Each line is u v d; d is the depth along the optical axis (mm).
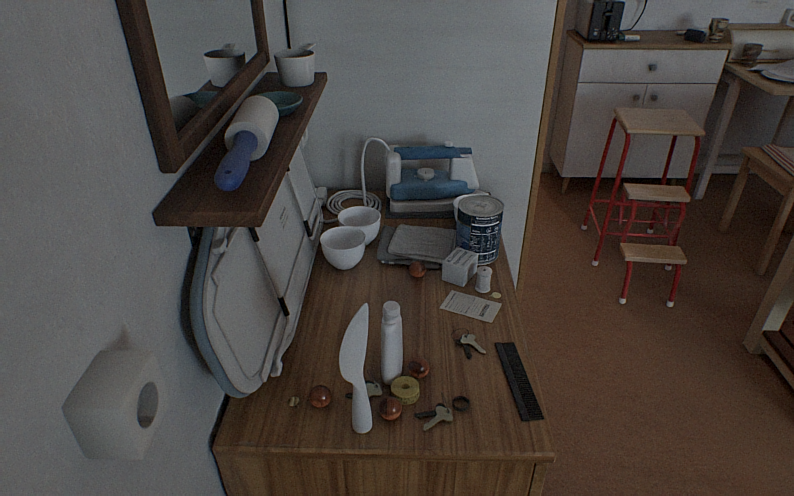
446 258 1031
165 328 613
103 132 485
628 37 2700
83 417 432
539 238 2771
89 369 461
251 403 793
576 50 2798
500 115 1266
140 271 555
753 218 2934
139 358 472
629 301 2342
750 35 2767
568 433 1771
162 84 555
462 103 1253
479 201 1078
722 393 1908
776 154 2480
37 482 402
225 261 684
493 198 1087
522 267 1504
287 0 1139
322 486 780
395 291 1016
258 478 773
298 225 1022
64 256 431
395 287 1027
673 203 3079
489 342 901
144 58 525
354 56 1200
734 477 1633
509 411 780
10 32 371
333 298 999
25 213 387
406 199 1233
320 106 1264
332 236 1092
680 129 2224
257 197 602
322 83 971
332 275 1059
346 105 1261
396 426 759
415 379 812
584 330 2189
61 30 425
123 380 451
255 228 812
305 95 903
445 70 1212
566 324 2220
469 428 756
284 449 729
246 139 651
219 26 742
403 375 840
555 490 1601
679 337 2151
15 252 377
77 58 446
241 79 815
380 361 865
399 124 1284
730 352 2079
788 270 1867
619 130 2907
